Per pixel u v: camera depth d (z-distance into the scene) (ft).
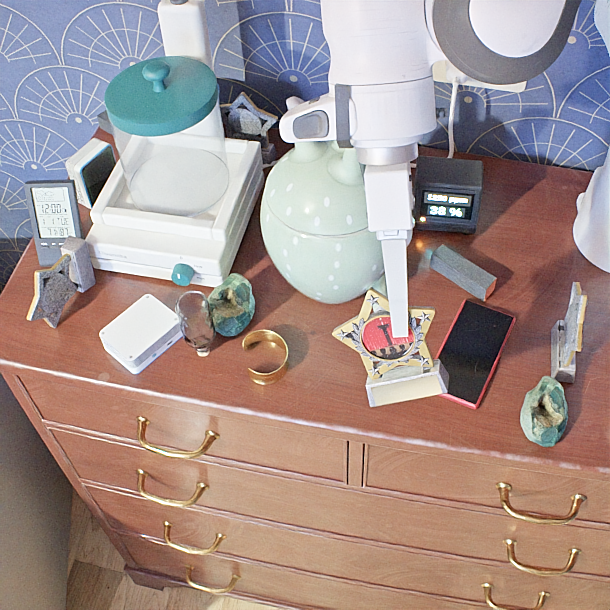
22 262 3.685
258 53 3.922
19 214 5.411
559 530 3.586
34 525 5.380
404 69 2.078
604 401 3.115
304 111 2.173
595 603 4.292
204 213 3.543
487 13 1.737
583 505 3.337
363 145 2.208
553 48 1.802
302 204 2.953
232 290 3.385
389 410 3.139
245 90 4.132
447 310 3.424
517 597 4.432
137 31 3.961
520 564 3.700
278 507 4.056
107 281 3.592
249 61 3.974
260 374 3.176
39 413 3.821
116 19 3.924
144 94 3.198
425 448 3.069
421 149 4.048
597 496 3.247
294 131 2.194
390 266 2.369
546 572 3.666
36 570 5.285
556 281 3.498
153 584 5.800
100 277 3.608
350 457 3.411
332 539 4.228
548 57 1.817
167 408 3.452
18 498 5.132
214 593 5.559
